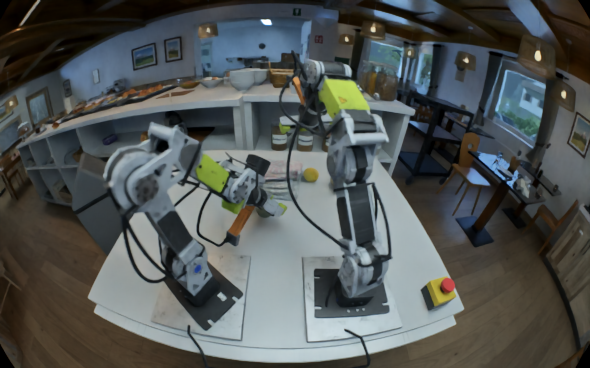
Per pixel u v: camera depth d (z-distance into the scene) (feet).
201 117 4.448
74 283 2.583
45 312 1.376
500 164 4.135
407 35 13.859
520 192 2.876
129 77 12.212
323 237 1.897
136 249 1.534
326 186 2.598
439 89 12.348
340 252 1.751
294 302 1.343
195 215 2.023
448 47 10.096
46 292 1.827
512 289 2.911
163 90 4.334
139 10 7.869
